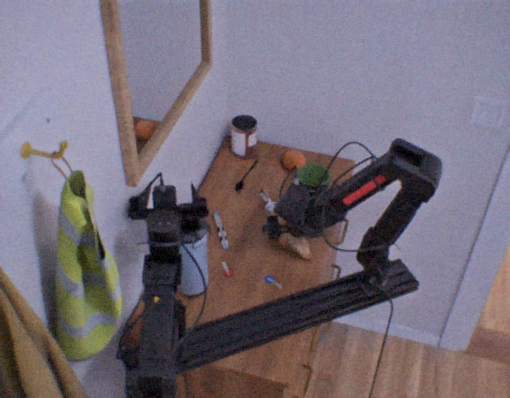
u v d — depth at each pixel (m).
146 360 1.192
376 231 1.517
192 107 1.770
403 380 2.445
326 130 2.046
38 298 1.176
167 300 1.278
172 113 1.587
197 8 1.608
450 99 1.855
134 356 1.505
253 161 2.036
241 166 2.019
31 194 1.078
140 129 1.427
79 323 1.193
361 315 2.575
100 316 1.262
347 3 1.756
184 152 1.786
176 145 1.712
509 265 2.846
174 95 1.583
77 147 1.196
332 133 2.047
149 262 1.334
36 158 1.038
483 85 1.799
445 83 1.827
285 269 1.733
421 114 1.913
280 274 1.721
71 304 1.152
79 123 1.184
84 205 1.046
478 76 1.786
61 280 1.128
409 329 2.532
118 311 1.233
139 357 1.196
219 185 1.958
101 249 1.165
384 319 2.551
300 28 1.843
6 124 0.970
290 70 1.942
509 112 1.829
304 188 1.681
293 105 2.020
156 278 1.316
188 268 1.577
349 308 1.613
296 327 1.575
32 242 1.114
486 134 1.895
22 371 0.965
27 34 0.972
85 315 1.208
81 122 1.190
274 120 2.078
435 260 2.273
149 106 1.448
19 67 0.971
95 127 1.247
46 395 1.022
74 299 1.144
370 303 1.643
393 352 2.529
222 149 2.075
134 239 1.566
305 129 2.066
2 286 0.933
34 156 1.031
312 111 2.014
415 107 1.903
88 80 1.182
